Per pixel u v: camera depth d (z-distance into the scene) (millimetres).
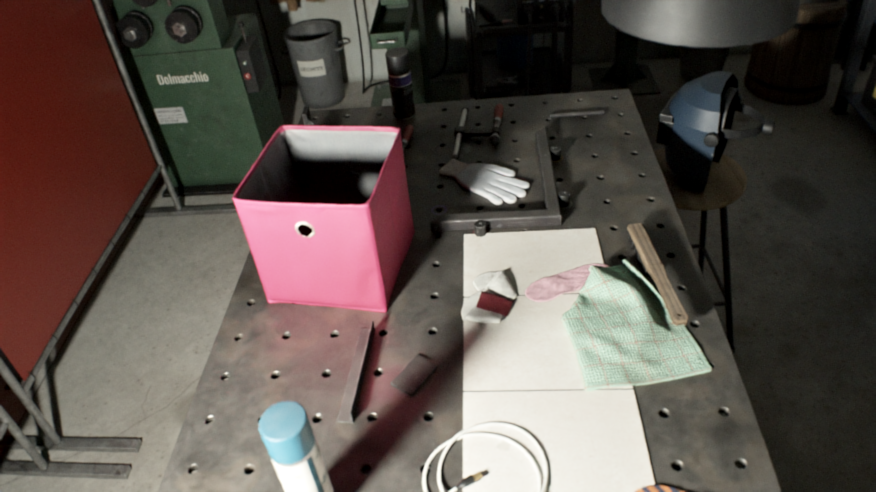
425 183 1725
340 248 1282
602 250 1455
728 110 1962
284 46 3855
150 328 2647
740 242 2667
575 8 3793
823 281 2454
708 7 919
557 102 1972
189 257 2970
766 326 2324
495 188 1655
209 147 3225
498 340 1285
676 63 3885
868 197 2792
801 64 3273
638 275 1364
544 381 1200
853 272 2470
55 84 2309
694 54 3567
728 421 1100
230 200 3283
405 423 1166
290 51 3737
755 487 1005
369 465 1111
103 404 2371
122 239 3127
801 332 2285
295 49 3691
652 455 1069
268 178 1405
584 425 1122
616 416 1129
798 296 2413
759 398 2104
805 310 2358
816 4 3165
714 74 1846
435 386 1220
